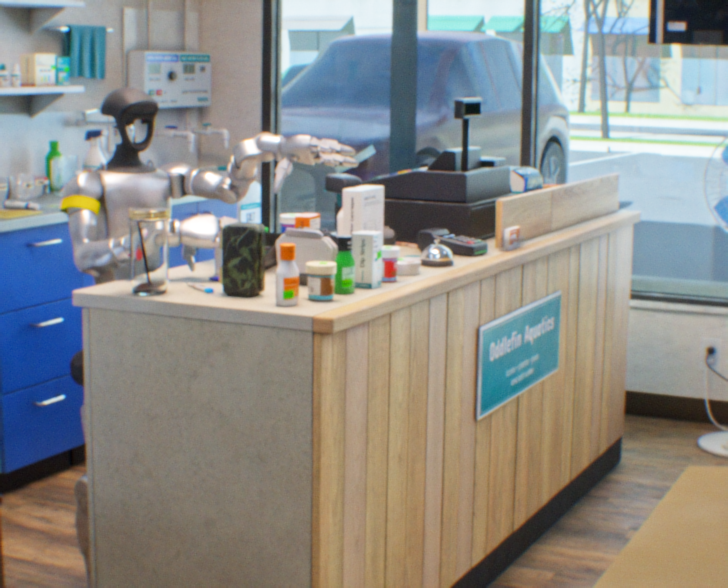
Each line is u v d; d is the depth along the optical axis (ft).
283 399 9.021
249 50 20.345
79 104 18.098
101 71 18.068
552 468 13.708
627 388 18.509
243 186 10.720
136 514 9.677
